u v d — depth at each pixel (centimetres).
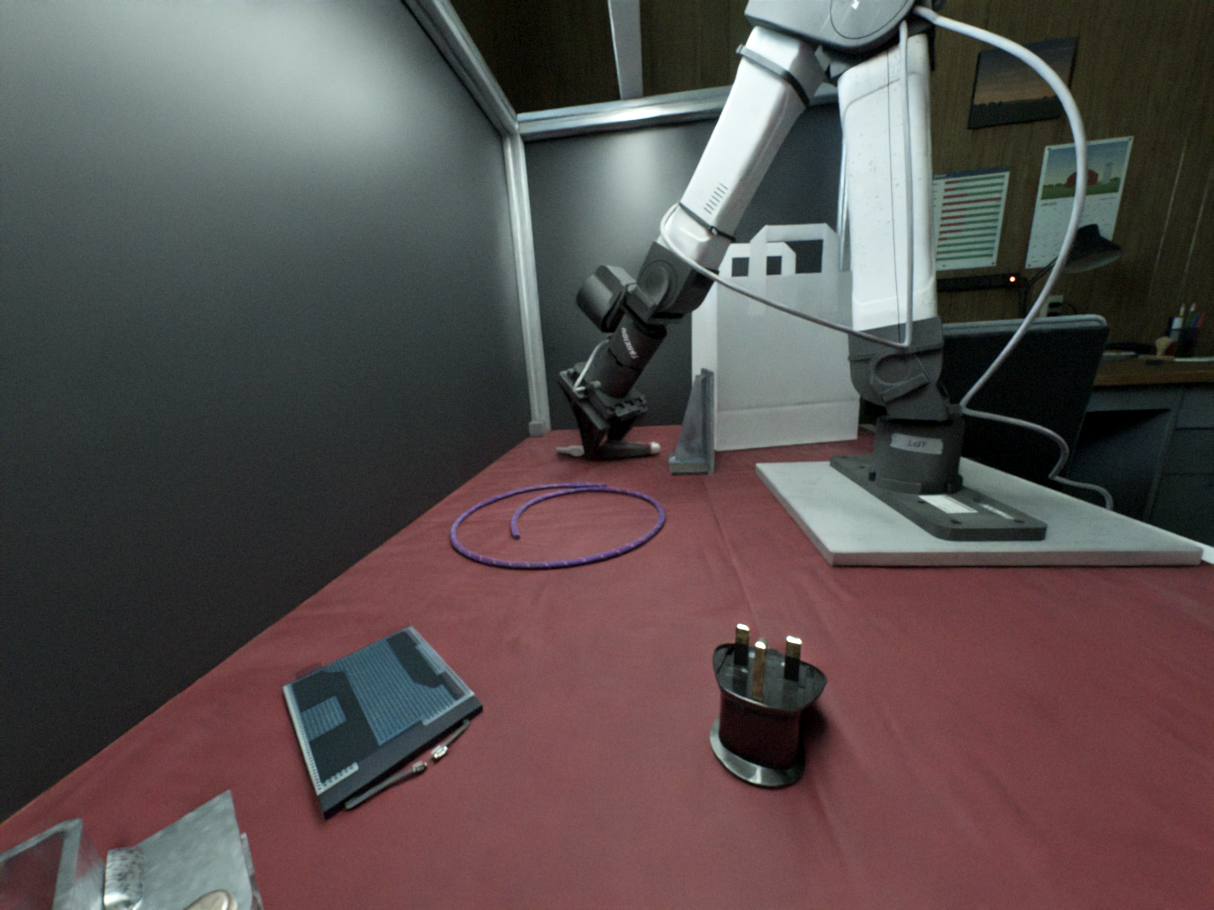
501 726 18.5
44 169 17.3
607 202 75.9
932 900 12.0
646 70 172.4
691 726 17.9
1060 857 12.7
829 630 23.2
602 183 75.2
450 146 53.4
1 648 15.8
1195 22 145.9
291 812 15.4
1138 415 123.7
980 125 159.2
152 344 20.9
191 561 22.3
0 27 16.3
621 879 12.9
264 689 21.5
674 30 167.8
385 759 16.8
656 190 74.6
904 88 29.2
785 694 16.5
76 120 18.4
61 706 17.3
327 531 31.5
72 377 18.0
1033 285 171.5
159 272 21.3
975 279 171.2
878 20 29.4
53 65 17.7
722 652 19.6
